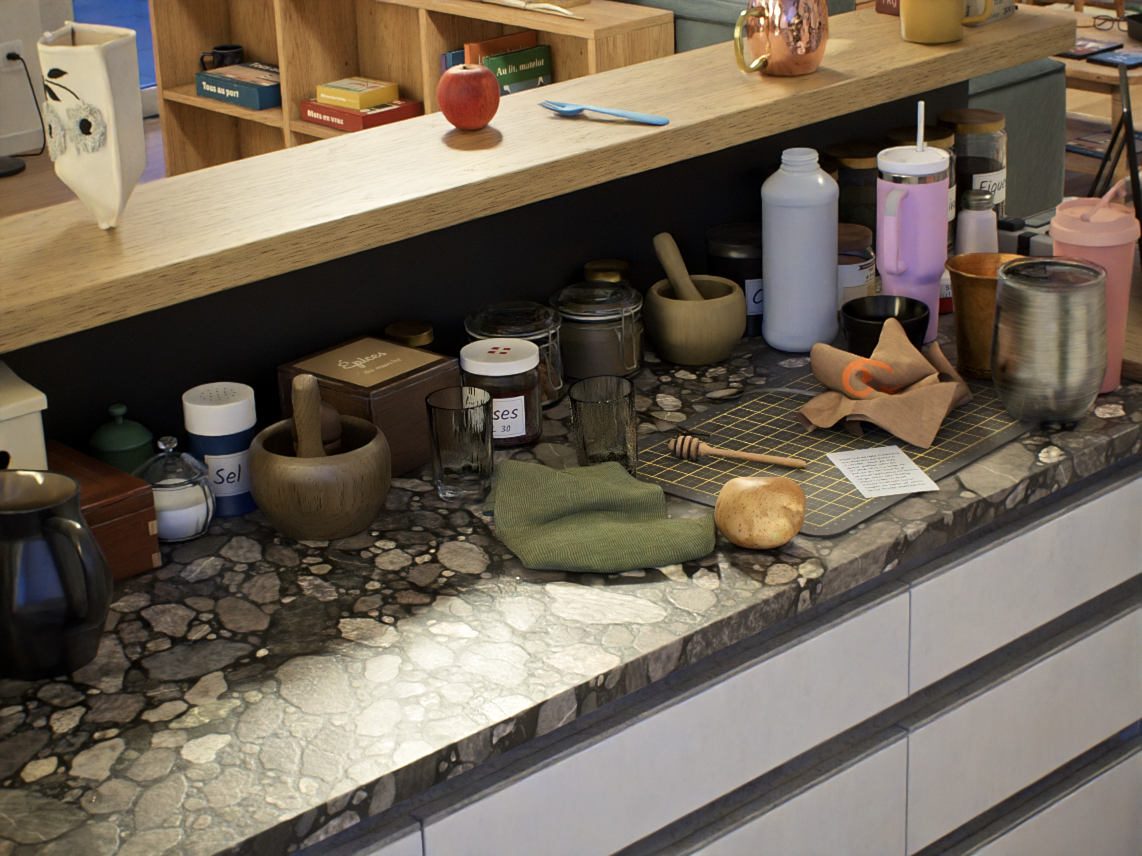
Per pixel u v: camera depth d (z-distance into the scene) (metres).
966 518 2.255
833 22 3.046
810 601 2.118
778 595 2.085
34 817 1.765
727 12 4.992
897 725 2.311
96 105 2.172
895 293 2.664
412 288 2.561
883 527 2.208
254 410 2.279
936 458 2.356
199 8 6.176
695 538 2.141
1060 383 2.393
